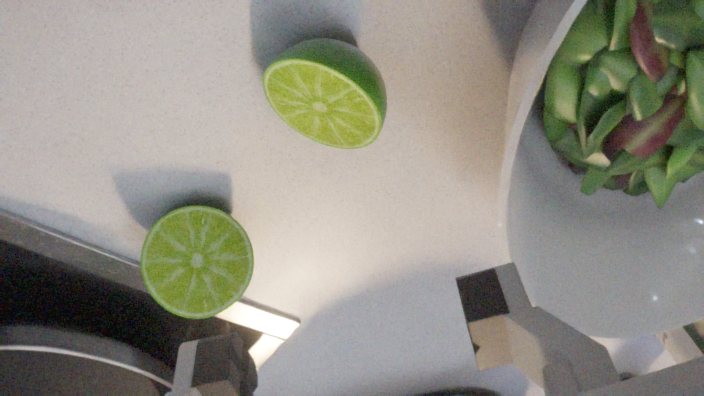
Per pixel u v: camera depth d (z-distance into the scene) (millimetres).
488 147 337
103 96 263
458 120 321
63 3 234
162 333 352
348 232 347
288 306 369
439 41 290
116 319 337
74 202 290
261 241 334
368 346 411
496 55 303
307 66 246
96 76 257
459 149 332
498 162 345
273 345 382
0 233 285
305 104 267
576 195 332
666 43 257
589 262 319
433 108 312
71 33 242
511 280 147
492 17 290
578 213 329
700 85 263
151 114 274
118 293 326
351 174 324
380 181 331
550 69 271
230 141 293
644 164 303
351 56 248
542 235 296
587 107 278
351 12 271
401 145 321
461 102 315
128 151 282
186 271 294
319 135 282
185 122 281
